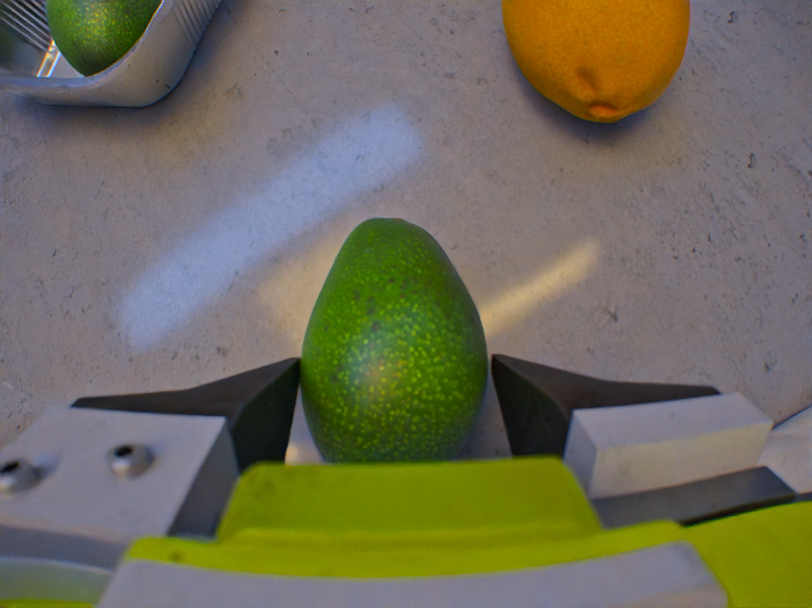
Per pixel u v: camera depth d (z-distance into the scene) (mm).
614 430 65
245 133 188
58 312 185
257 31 196
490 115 179
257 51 194
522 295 168
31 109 206
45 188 196
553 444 80
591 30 120
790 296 158
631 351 162
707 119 172
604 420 68
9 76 153
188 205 185
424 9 190
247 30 197
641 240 167
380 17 191
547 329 166
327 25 193
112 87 164
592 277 167
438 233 174
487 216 174
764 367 155
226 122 189
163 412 75
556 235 170
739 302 160
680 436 62
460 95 182
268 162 184
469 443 163
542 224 171
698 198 167
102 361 179
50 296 186
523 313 167
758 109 170
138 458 55
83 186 193
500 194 174
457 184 176
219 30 199
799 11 176
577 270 168
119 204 189
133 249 185
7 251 193
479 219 174
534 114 178
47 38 206
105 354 179
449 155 178
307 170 182
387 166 180
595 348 163
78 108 201
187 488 53
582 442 67
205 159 188
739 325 159
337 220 178
